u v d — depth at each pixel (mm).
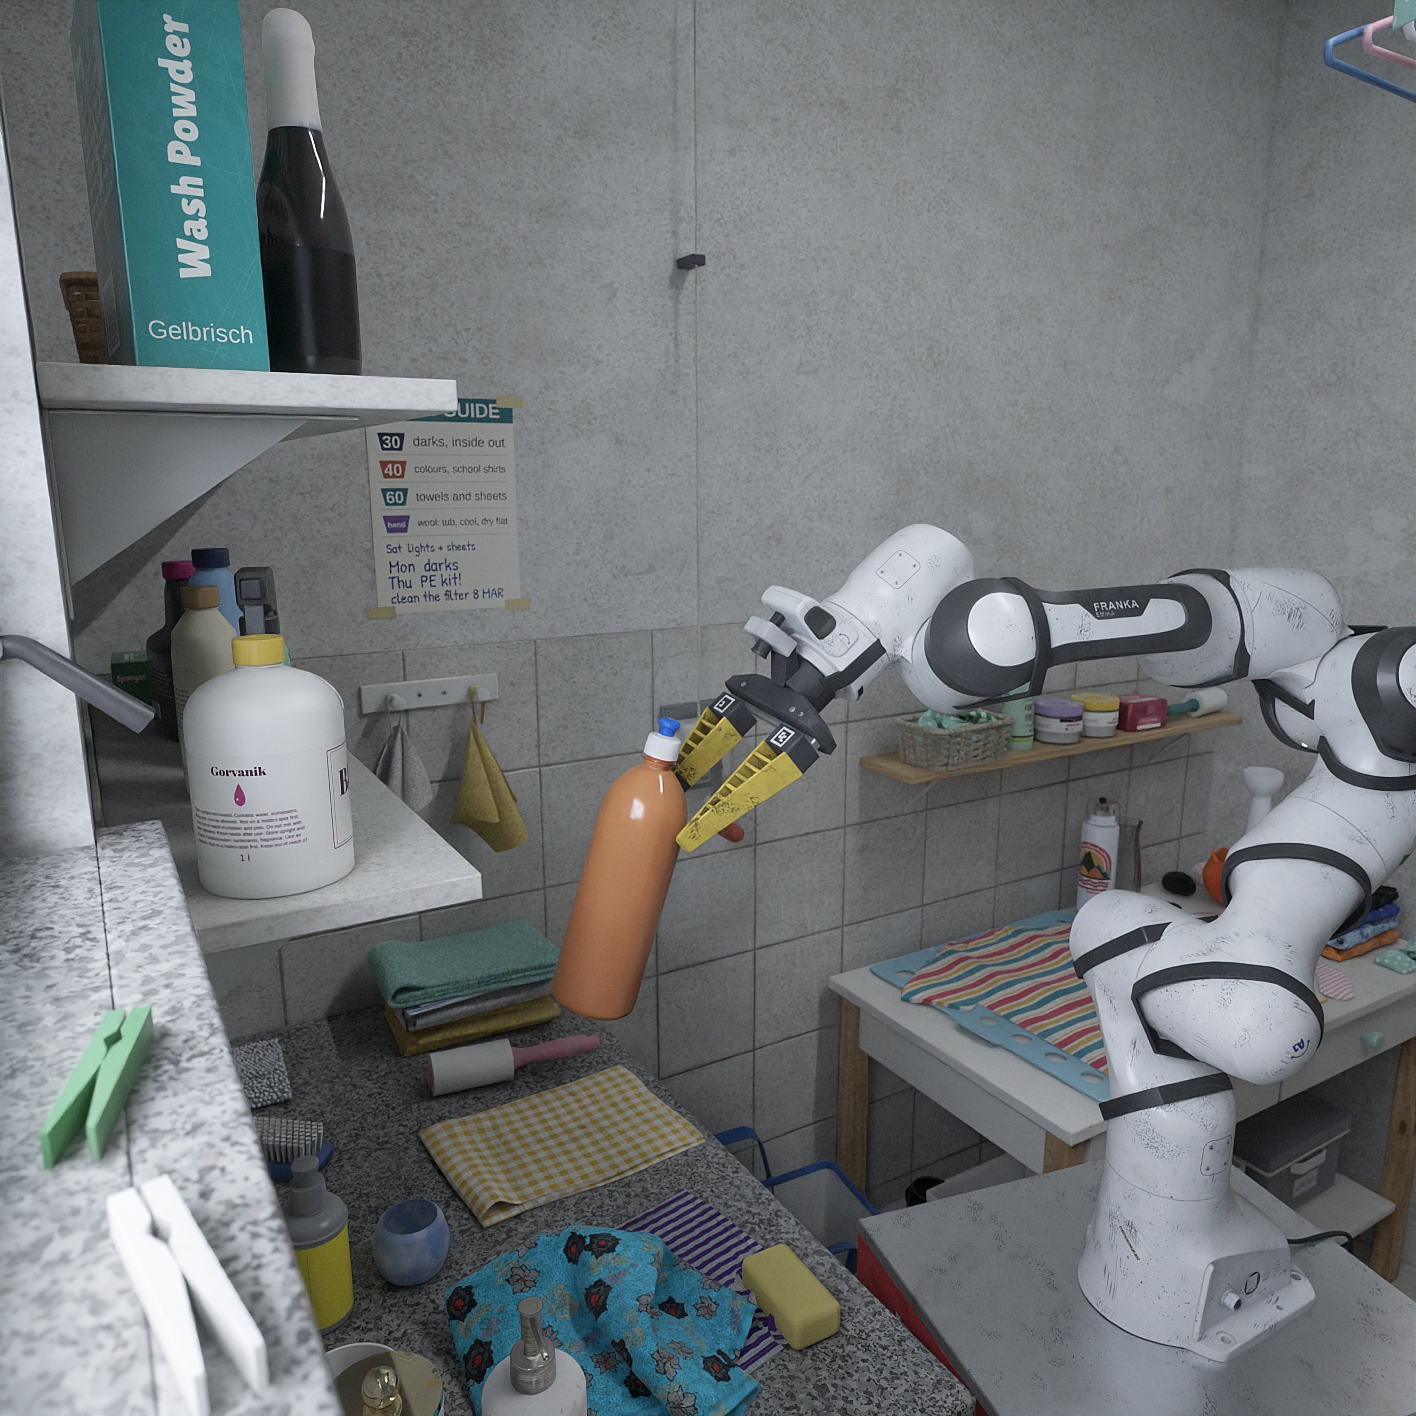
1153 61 2070
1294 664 1017
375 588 1503
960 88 1853
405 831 866
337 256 770
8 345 505
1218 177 2221
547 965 1510
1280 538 2364
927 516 1988
